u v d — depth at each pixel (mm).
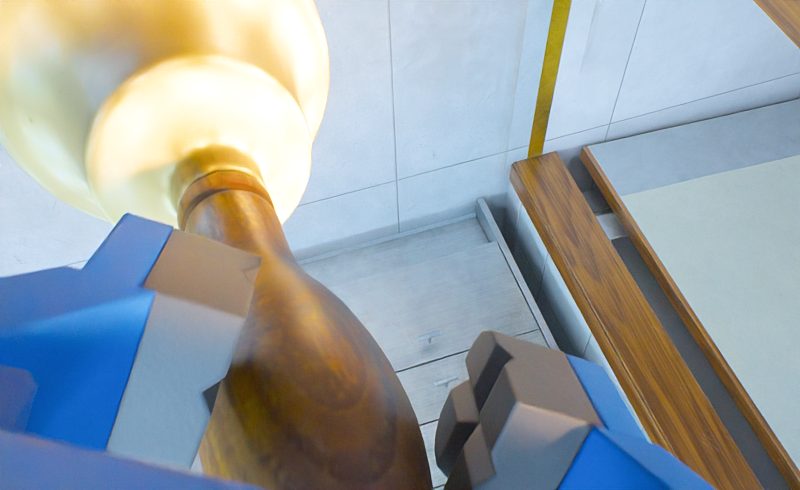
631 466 72
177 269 72
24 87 169
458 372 1827
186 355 70
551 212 1953
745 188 2013
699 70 2003
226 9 165
